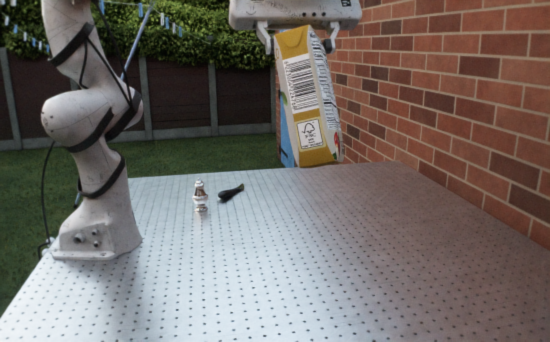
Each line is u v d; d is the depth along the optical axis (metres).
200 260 0.937
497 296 0.761
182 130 6.125
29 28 5.258
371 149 2.267
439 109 1.584
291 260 0.930
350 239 1.023
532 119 1.112
